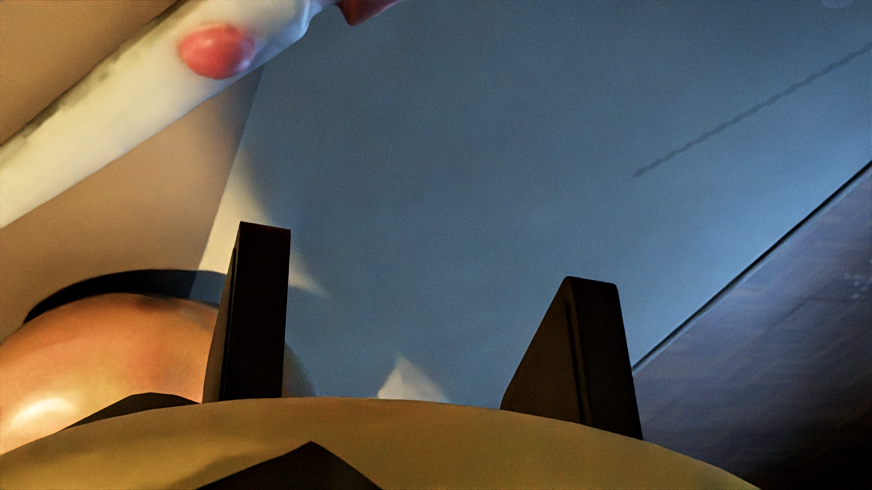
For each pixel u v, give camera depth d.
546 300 0.300
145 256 0.255
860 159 0.259
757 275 2.144
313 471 0.070
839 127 0.247
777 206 0.273
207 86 0.194
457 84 0.217
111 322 0.242
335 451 0.072
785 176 0.261
